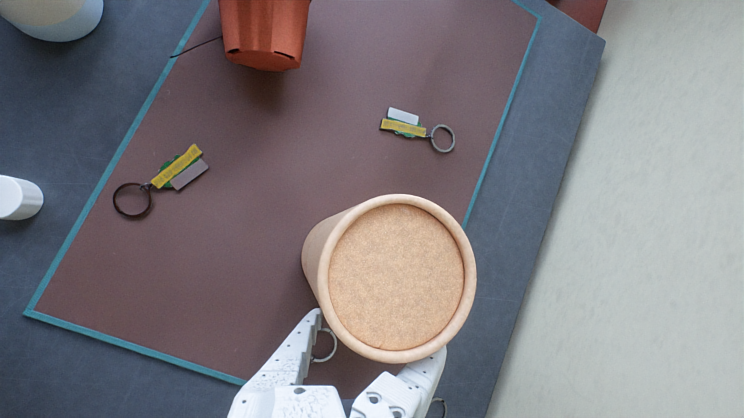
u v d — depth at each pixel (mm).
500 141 359
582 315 300
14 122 258
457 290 162
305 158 305
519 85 370
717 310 215
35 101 263
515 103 367
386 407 122
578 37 395
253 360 281
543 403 299
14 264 251
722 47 286
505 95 360
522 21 373
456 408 324
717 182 246
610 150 351
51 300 252
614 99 376
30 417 247
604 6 461
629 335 257
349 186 312
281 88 304
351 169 314
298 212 300
